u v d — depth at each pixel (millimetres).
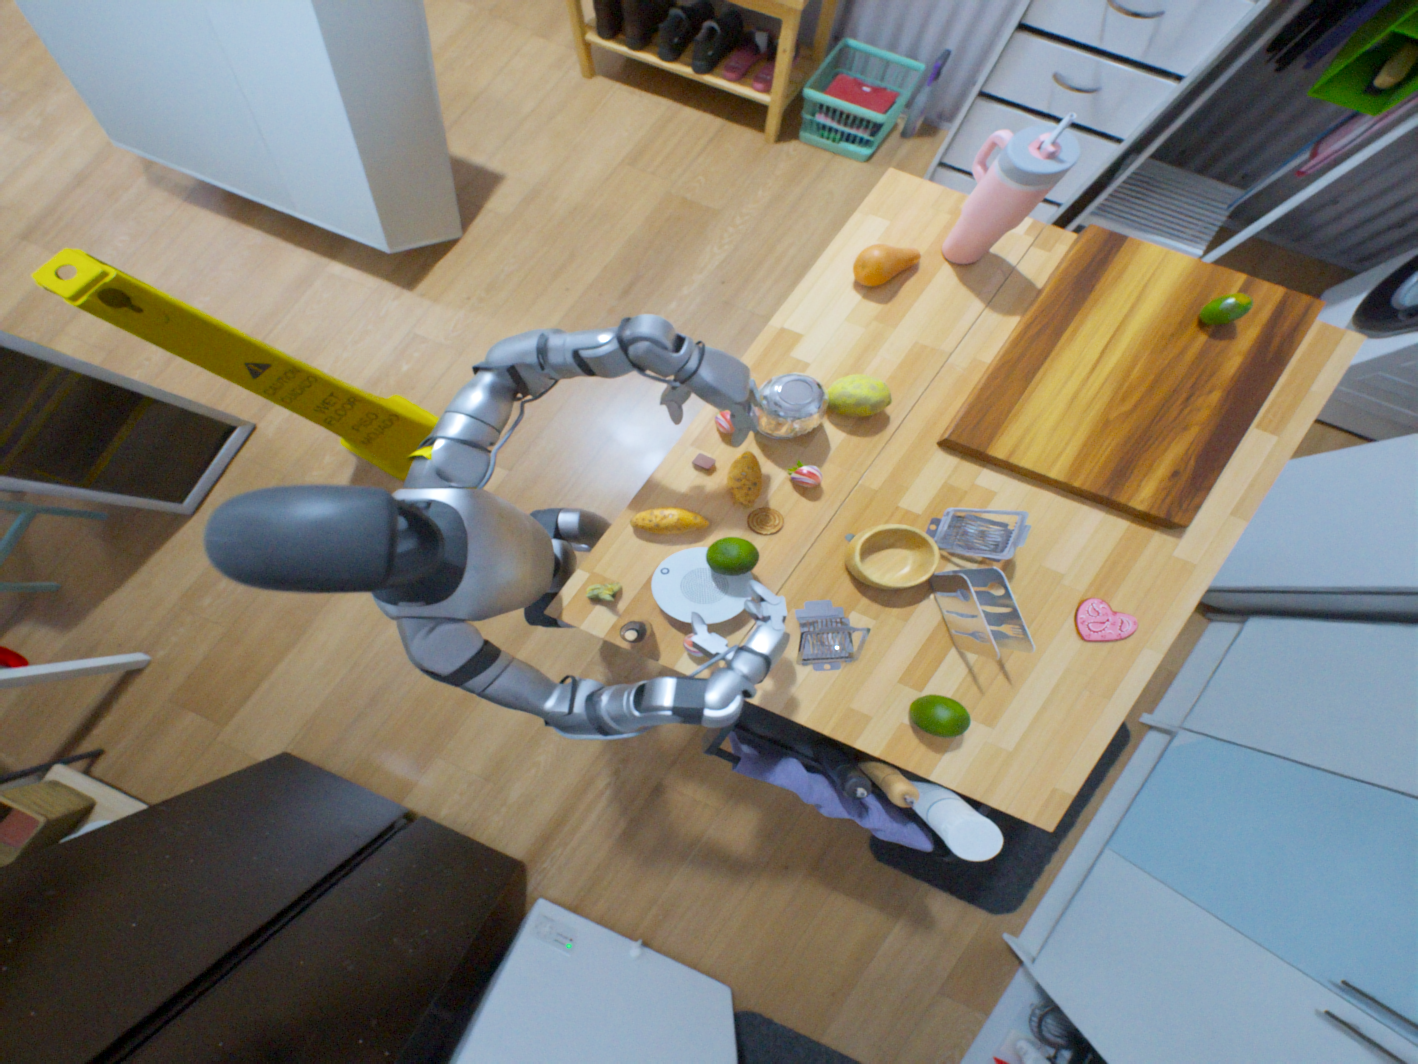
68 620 1647
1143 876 1251
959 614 707
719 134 1825
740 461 696
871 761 722
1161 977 1097
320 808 1352
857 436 744
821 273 775
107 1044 730
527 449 1691
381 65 1258
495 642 1614
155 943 881
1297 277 1719
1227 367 717
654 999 1314
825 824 1529
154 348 1760
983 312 765
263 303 1774
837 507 732
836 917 1496
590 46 1880
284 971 922
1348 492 1264
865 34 1634
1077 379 718
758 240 1771
